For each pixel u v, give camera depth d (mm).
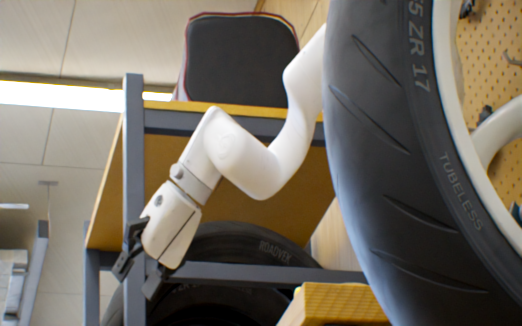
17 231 6105
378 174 1339
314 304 1644
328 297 1650
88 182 5726
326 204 3508
